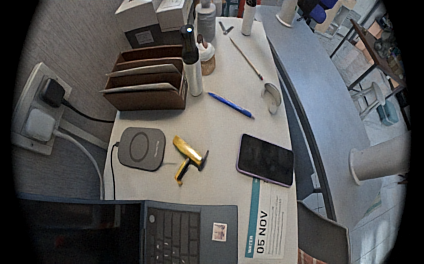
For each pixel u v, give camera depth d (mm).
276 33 480
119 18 239
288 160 244
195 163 260
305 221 285
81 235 95
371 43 539
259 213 225
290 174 235
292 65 418
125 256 152
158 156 254
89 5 174
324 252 203
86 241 100
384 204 746
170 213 216
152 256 192
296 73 406
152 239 201
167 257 192
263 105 299
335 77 413
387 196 766
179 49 288
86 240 100
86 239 100
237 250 195
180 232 208
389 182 814
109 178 249
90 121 234
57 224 71
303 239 283
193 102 303
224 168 256
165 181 249
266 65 341
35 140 94
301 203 303
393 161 145
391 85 1368
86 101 217
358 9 1191
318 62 435
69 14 133
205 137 276
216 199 238
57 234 69
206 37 347
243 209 231
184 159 263
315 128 337
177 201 238
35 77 85
